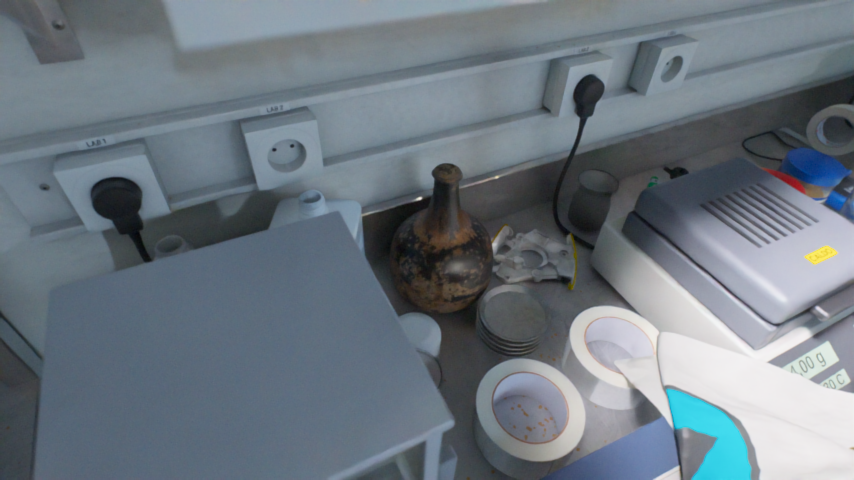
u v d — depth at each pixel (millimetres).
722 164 643
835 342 547
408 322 566
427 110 607
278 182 528
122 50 431
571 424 496
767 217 564
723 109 919
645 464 439
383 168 649
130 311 311
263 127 486
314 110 538
